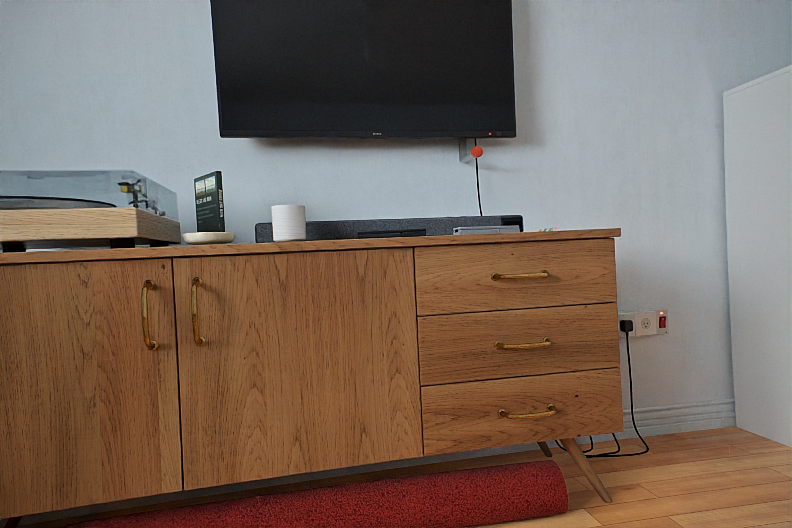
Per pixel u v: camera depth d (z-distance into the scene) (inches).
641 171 69.12
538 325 47.55
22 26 54.13
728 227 70.64
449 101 59.55
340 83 56.94
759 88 65.41
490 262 46.54
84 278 39.74
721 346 71.82
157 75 56.70
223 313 41.81
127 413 40.43
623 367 68.78
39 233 39.02
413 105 58.67
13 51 53.97
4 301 38.70
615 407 49.22
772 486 54.08
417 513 45.60
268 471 42.64
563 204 66.84
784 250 63.10
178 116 57.15
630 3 68.53
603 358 48.94
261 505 44.75
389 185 62.08
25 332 38.98
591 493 53.52
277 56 55.53
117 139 55.92
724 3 71.39
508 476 48.23
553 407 47.39
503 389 46.88
